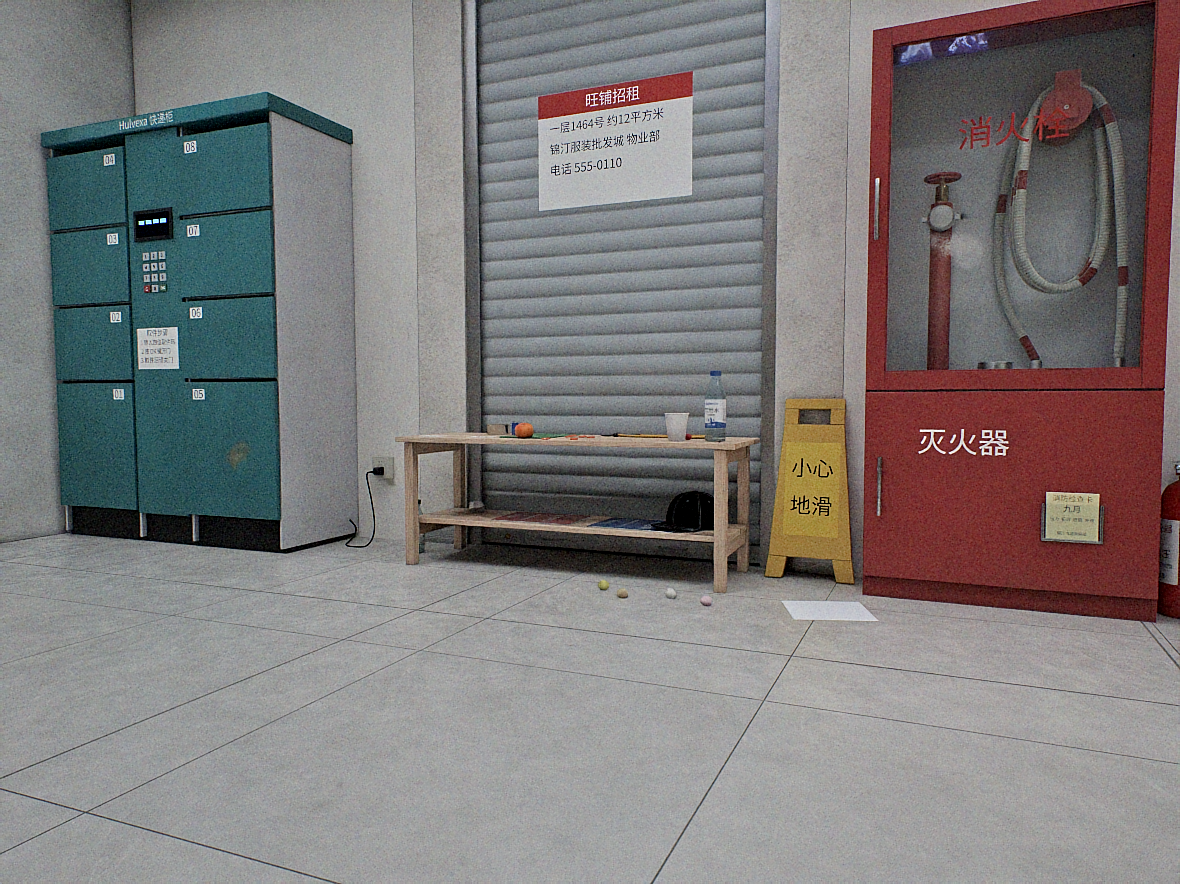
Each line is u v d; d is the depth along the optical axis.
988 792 1.236
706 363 2.891
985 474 2.276
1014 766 1.322
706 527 2.613
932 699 1.609
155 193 3.228
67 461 3.506
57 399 3.511
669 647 1.936
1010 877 1.021
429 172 3.250
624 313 3.013
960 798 1.217
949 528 2.319
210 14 3.656
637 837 1.108
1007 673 1.760
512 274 3.182
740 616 2.207
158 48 3.791
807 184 2.678
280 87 3.523
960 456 2.298
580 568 2.822
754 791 1.235
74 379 3.463
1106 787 1.255
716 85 2.832
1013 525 2.255
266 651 1.919
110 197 3.317
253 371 3.069
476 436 2.861
